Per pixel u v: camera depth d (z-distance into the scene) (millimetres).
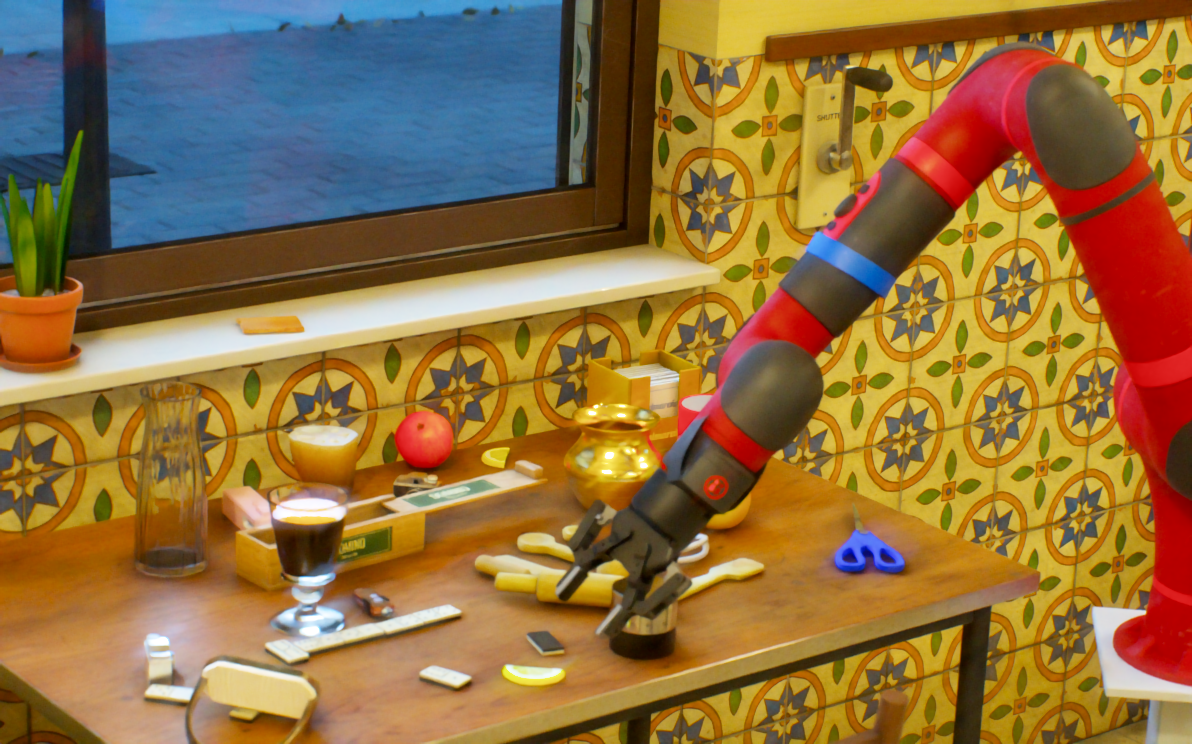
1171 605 3112
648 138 3749
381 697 2747
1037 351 4175
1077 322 4215
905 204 2875
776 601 3034
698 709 3930
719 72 3636
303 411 3369
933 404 4064
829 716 4106
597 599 2976
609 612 2983
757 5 3646
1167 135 4228
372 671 2807
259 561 3004
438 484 3264
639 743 3729
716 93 3642
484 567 3061
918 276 3972
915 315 3990
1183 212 4301
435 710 2723
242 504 3171
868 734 2495
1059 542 4329
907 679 4192
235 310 3399
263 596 2985
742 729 3997
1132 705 4558
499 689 2777
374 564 3089
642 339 3678
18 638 2849
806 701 4066
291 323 3335
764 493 3368
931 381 4048
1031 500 4260
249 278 3434
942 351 4045
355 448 3268
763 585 3078
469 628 2925
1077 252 2790
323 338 3315
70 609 2928
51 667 2783
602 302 3571
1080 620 4413
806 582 3092
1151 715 3229
